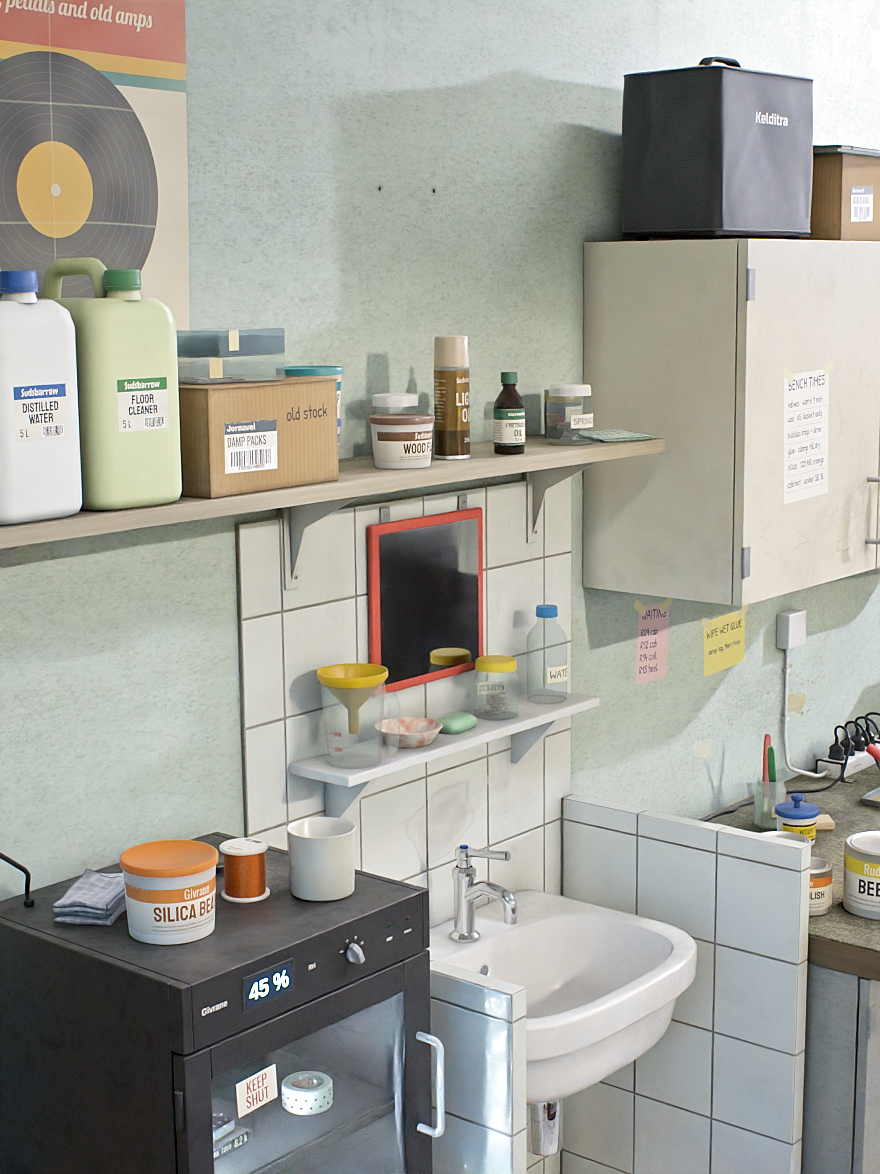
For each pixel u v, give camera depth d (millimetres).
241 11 2347
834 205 3088
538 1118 2704
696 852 2911
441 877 2845
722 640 3450
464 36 2694
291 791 2560
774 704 3636
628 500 2989
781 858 2810
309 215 2482
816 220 3112
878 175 3192
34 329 1899
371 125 2559
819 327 2981
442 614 2760
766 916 2842
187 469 2136
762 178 2926
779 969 2840
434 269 2696
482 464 2494
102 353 1977
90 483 2001
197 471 2126
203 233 2337
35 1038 2053
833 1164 2871
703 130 2830
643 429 2951
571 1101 3152
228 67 2340
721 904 2894
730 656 3479
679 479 2920
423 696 2765
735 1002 2902
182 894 1985
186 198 2304
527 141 2836
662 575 2966
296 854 2127
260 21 2375
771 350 2867
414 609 2708
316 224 2494
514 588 2915
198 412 2112
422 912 2169
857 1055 2819
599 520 3032
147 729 2350
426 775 2793
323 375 2357
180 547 2362
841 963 2810
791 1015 2837
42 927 2052
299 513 2485
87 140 2176
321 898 2126
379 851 2722
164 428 2047
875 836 2978
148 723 2350
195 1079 1901
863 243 3071
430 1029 2203
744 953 2878
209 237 2345
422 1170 2220
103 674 2283
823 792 3612
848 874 2928
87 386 1983
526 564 2933
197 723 2417
